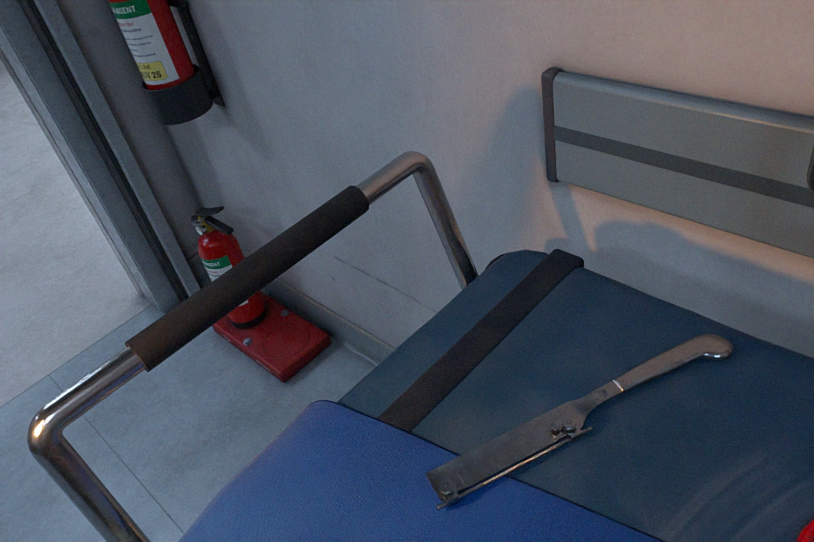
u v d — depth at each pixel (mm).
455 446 574
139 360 546
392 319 1524
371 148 1183
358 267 1494
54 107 1620
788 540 465
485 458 551
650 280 892
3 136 3415
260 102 1375
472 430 583
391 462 569
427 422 599
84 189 1839
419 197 1165
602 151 796
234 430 1645
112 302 2145
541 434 560
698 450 529
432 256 1246
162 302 2027
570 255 732
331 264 1587
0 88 4017
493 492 532
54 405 513
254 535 538
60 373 1928
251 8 1197
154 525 1479
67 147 1698
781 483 496
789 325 778
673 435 543
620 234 883
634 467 528
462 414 598
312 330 1807
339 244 1495
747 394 561
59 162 3044
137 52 1325
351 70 1093
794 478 498
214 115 1571
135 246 1899
